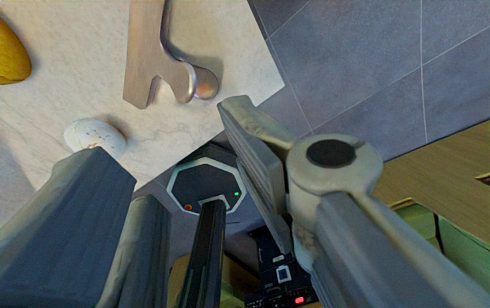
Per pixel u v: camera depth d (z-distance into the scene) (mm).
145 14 199
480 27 918
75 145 241
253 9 821
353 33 887
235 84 246
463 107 1123
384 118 1135
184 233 1741
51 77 239
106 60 229
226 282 1611
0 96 252
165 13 198
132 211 76
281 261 1414
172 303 1573
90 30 213
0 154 299
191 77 181
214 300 676
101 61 229
